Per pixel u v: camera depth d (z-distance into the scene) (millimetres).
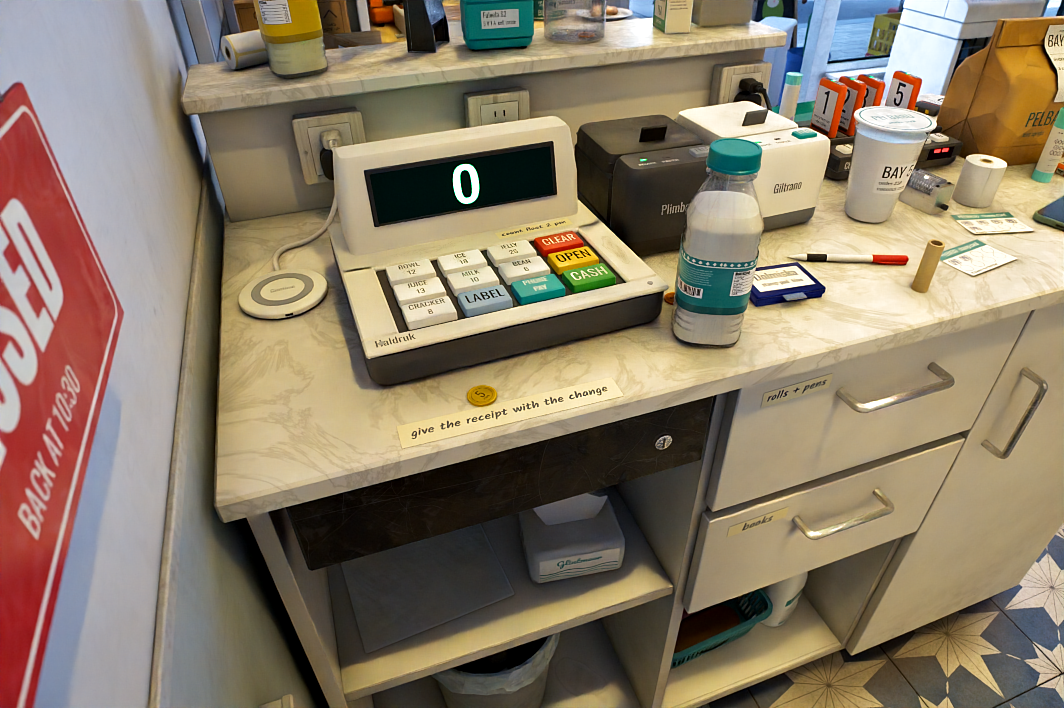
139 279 494
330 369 640
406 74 829
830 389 713
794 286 717
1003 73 936
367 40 1416
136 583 359
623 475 676
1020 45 944
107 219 449
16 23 358
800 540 891
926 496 946
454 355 616
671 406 622
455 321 619
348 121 843
